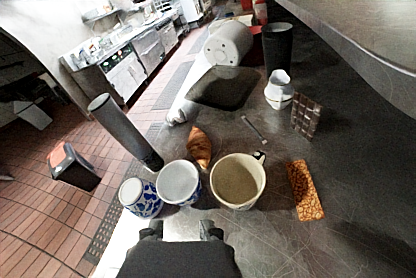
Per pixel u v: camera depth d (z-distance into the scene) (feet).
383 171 0.762
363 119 1.045
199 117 1.663
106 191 4.504
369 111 1.075
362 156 0.857
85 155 6.173
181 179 1.121
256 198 0.664
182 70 9.756
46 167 6.263
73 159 3.992
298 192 0.820
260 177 0.828
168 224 0.923
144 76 9.143
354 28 0.778
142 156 1.124
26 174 6.266
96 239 3.340
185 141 1.463
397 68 0.467
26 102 8.852
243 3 5.215
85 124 8.301
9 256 3.723
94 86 7.179
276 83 1.461
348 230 0.636
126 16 10.765
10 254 3.750
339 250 0.601
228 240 0.769
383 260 0.571
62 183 5.197
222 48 1.942
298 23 3.031
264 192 0.930
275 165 1.046
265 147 1.180
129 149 1.050
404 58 0.483
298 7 1.466
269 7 4.851
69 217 4.006
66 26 6.831
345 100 1.245
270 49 1.474
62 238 3.585
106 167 5.329
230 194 0.963
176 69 10.147
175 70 10.114
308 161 0.982
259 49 2.503
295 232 0.698
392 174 0.743
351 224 0.647
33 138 9.217
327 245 0.620
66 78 6.924
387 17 0.770
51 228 3.889
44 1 5.893
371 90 1.219
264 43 1.498
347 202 0.714
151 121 6.719
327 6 1.254
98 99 0.882
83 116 9.193
